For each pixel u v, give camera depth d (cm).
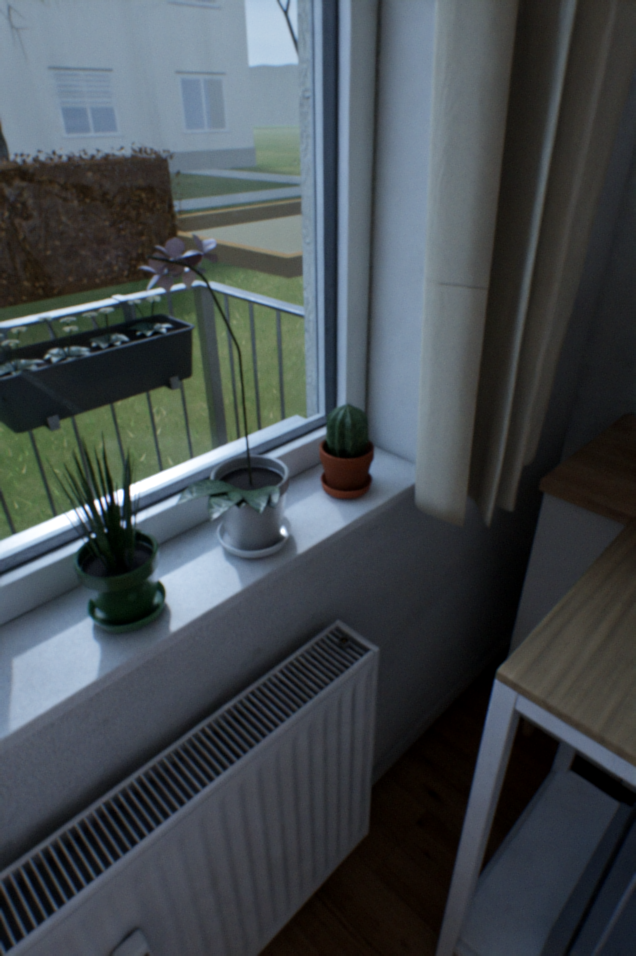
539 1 61.6
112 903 70.0
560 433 152.1
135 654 70.6
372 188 92.6
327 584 100.1
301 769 91.8
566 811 125.8
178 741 80.9
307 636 101.7
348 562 102.3
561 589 124.1
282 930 120.9
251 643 91.0
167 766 78.6
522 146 68.4
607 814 125.1
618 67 73.4
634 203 124.7
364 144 87.9
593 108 65.0
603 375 143.0
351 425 91.7
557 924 99.8
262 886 97.4
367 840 135.6
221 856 83.7
